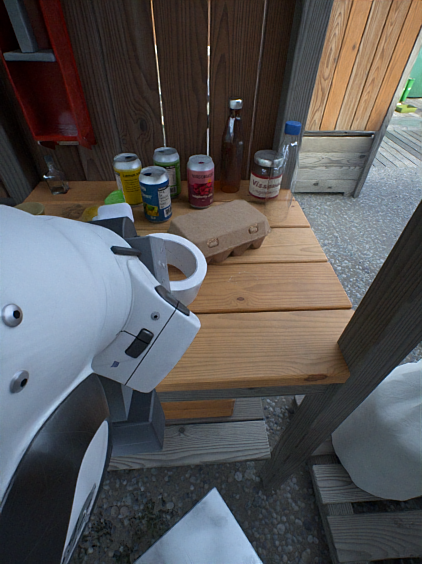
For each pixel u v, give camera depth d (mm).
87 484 117
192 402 867
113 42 608
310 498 989
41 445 92
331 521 854
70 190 773
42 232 103
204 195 688
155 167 625
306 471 1046
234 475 1032
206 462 865
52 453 94
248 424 943
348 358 411
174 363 195
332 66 1855
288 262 585
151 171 609
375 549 812
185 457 871
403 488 753
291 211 720
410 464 683
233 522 382
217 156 792
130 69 643
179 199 751
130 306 173
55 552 95
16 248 82
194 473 1034
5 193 831
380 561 880
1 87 652
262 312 484
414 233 280
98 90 667
